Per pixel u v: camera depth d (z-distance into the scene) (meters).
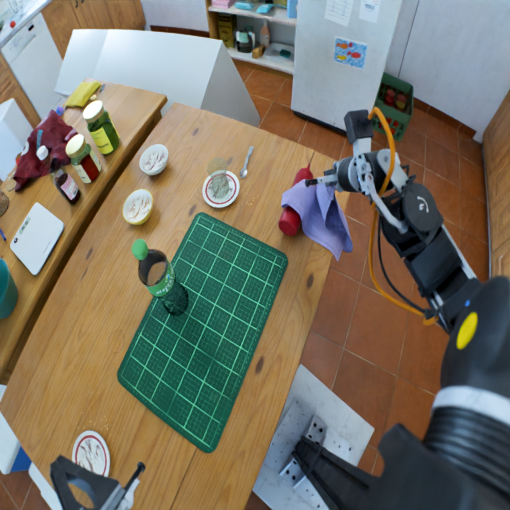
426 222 0.338
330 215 0.726
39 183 0.854
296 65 1.627
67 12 1.785
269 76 2.200
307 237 0.719
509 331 0.137
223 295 0.666
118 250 0.737
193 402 0.570
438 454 0.143
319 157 0.827
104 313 0.665
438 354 1.240
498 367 0.138
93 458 0.518
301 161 0.823
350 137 0.416
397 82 1.845
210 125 0.912
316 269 0.681
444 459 0.137
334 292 1.423
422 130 1.889
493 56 1.335
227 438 0.540
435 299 0.360
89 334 0.643
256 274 0.682
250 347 0.613
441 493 0.112
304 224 0.718
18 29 1.435
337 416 0.773
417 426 1.114
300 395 0.808
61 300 0.685
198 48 1.023
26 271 0.707
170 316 0.651
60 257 0.738
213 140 0.881
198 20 2.430
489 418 0.127
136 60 1.116
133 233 0.756
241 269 0.690
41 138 0.845
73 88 1.249
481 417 0.132
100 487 0.259
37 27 1.578
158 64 1.080
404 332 1.306
